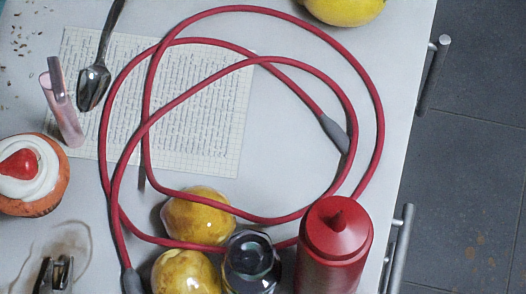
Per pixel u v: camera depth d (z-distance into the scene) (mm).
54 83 969
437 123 2044
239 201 1085
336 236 891
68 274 1048
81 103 1109
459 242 1973
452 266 1959
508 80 2071
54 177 1032
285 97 1119
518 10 2116
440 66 1272
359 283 1060
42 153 1028
